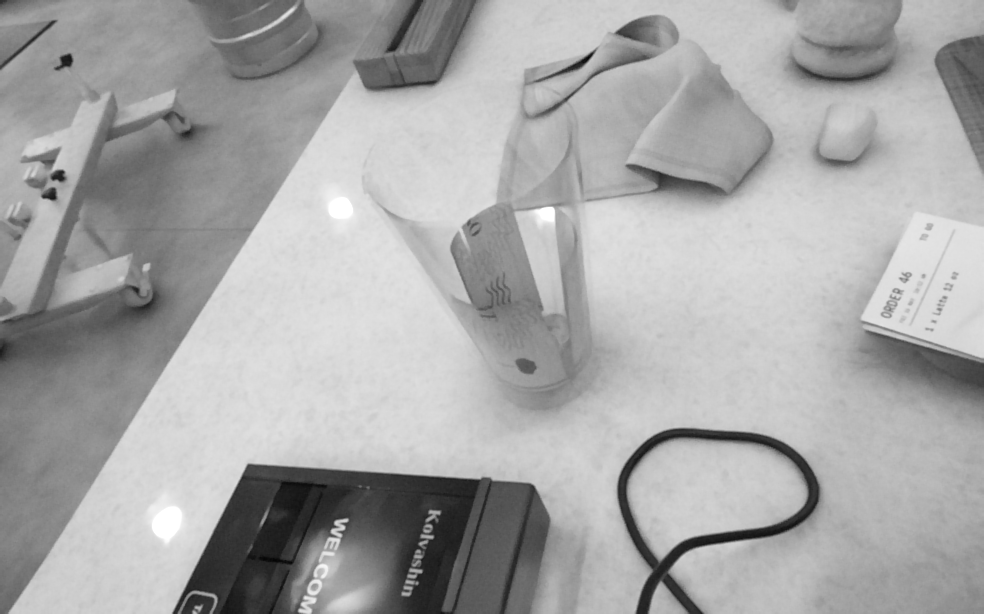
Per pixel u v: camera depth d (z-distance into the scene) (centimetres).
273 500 35.4
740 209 42.5
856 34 44.3
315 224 52.4
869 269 37.4
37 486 170.1
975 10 48.5
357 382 41.6
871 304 33.5
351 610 29.6
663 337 38.0
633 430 35.0
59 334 205.9
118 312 205.1
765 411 33.8
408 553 30.3
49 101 317.0
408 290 45.4
